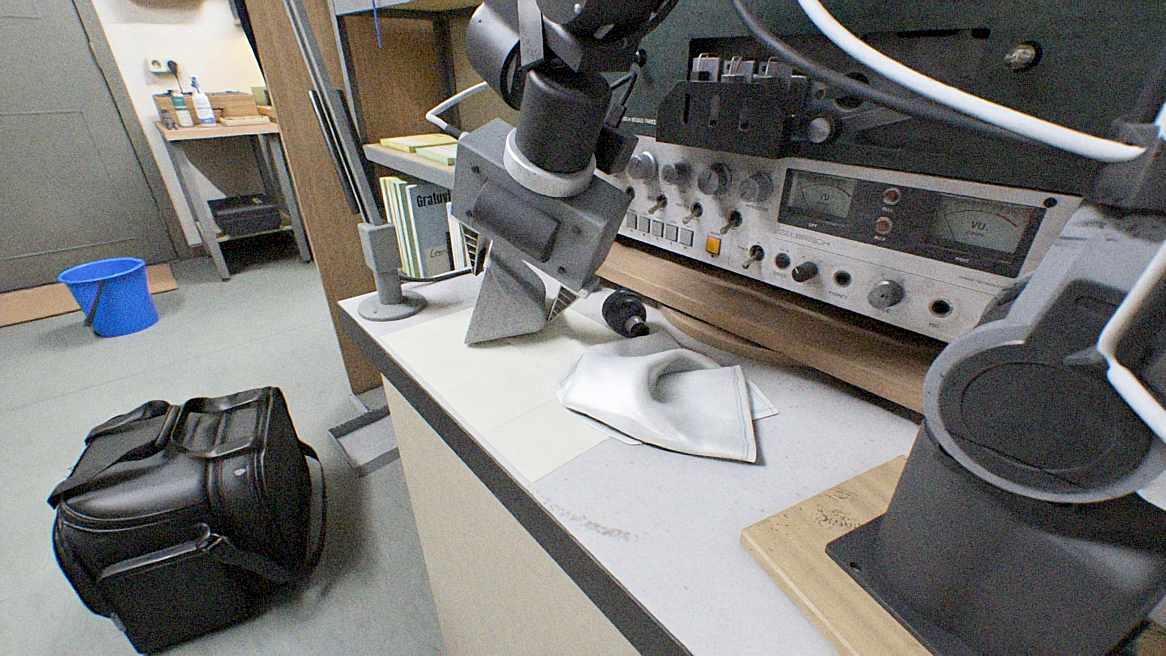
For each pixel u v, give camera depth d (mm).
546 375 424
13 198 2423
